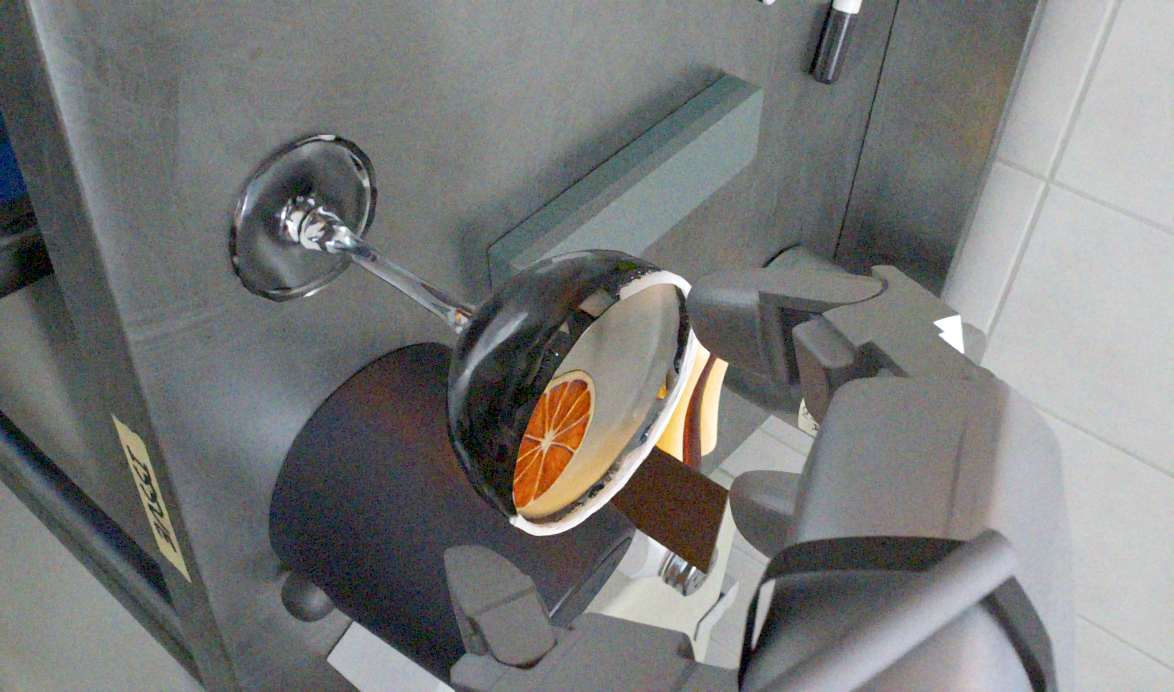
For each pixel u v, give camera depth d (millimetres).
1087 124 741
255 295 401
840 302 217
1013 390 168
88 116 311
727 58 602
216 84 342
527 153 495
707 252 705
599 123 531
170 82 328
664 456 600
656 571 705
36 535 933
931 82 774
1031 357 867
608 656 175
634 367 352
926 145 803
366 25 381
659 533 634
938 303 205
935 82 772
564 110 502
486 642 196
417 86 417
